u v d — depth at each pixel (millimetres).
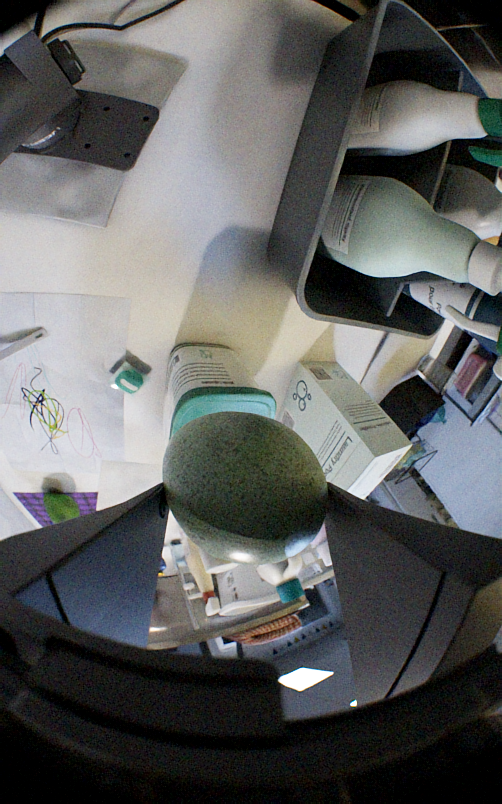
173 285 271
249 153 199
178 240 240
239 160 202
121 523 57
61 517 352
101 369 299
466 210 172
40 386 273
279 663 3382
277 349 383
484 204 151
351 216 185
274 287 317
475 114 62
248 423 87
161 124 151
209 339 333
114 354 294
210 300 299
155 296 271
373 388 544
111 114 115
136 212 205
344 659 2338
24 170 116
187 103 143
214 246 258
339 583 70
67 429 331
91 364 289
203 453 79
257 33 90
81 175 149
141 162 172
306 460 81
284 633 906
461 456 2930
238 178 215
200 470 76
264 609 1009
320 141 156
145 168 178
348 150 192
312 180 175
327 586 5518
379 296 267
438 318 308
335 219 204
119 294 253
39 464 348
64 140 109
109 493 460
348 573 65
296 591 491
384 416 343
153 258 243
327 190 152
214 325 322
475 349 2493
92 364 289
